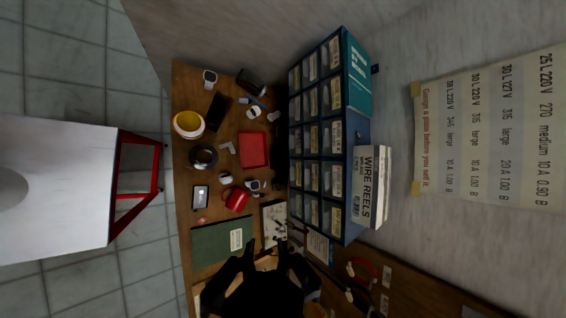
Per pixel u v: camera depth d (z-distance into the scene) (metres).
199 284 0.516
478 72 0.242
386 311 0.373
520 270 0.210
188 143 0.507
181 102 0.487
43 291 0.673
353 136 0.351
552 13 0.178
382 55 0.389
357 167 0.338
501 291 0.225
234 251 0.608
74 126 0.347
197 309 0.508
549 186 0.187
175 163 0.481
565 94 0.174
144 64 0.959
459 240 0.273
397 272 0.353
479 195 0.248
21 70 0.627
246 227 0.647
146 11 0.313
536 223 0.198
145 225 0.982
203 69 0.530
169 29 0.370
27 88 0.642
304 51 0.496
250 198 0.680
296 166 0.495
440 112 0.293
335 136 0.357
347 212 0.340
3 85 0.595
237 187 0.624
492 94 0.230
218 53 0.487
